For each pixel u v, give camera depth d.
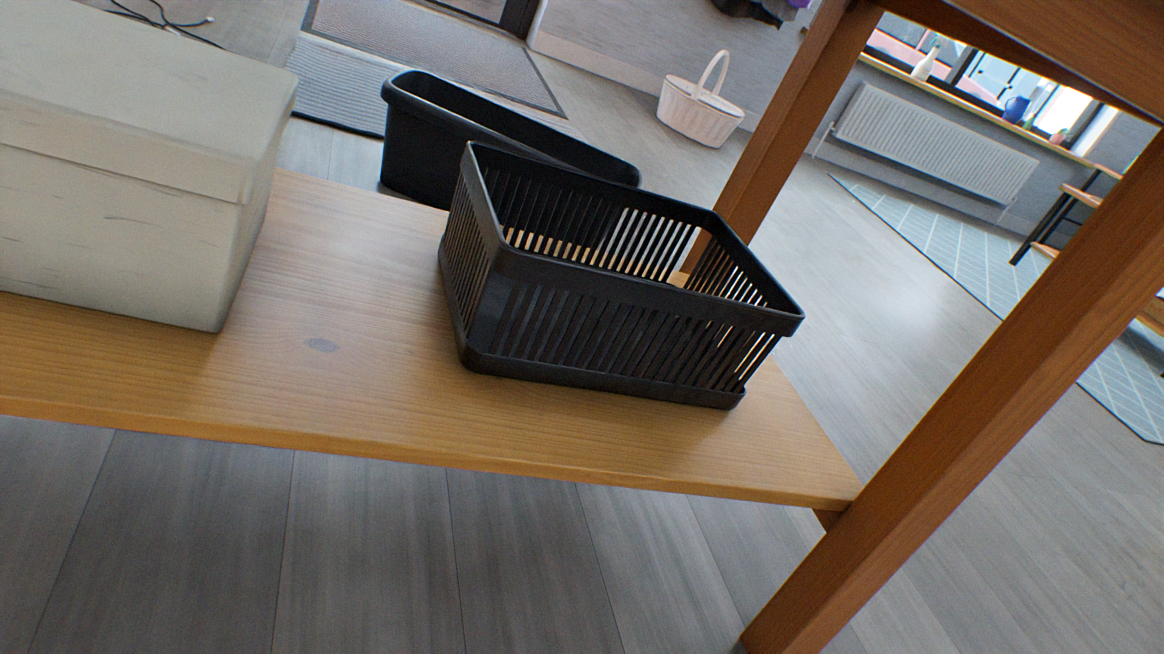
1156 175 0.534
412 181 1.457
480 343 0.705
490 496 0.883
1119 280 0.546
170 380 0.516
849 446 1.350
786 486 0.718
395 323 0.683
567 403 0.687
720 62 3.451
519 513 0.879
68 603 0.592
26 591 0.586
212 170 0.493
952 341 2.139
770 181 1.021
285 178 0.831
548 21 3.158
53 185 0.484
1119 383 2.492
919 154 3.930
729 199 1.053
